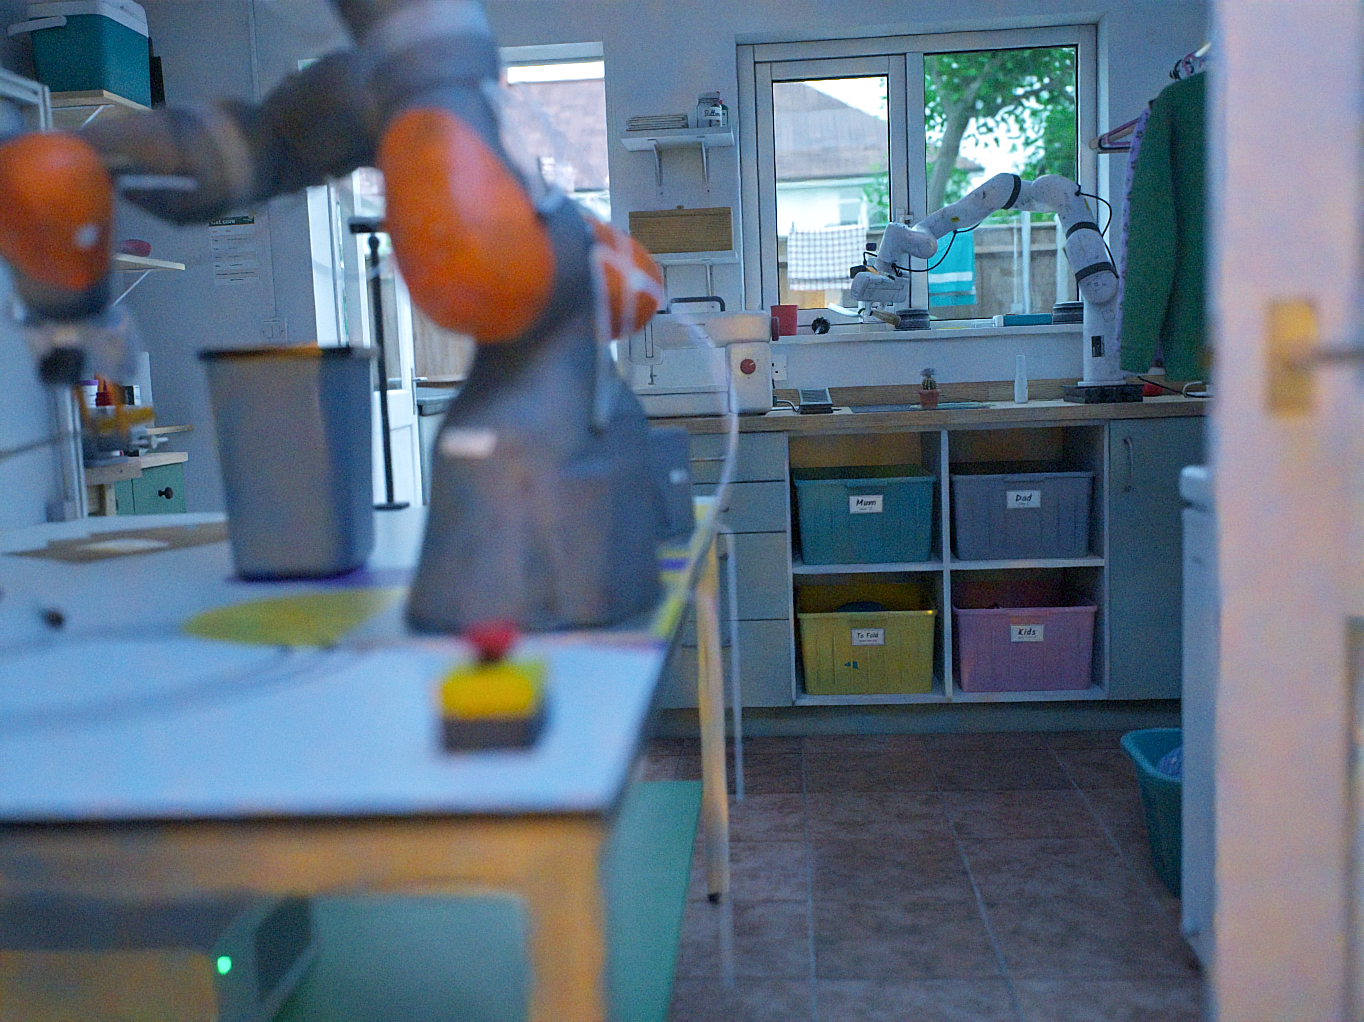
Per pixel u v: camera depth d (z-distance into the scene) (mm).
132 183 1379
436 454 1294
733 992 2205
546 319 1298
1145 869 2655
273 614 1437
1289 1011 1221
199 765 877
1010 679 3613
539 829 780
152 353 4225
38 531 2389
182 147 1430
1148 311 2720
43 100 2517
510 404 1280
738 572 3588
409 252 1211
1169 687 3534
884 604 4056
